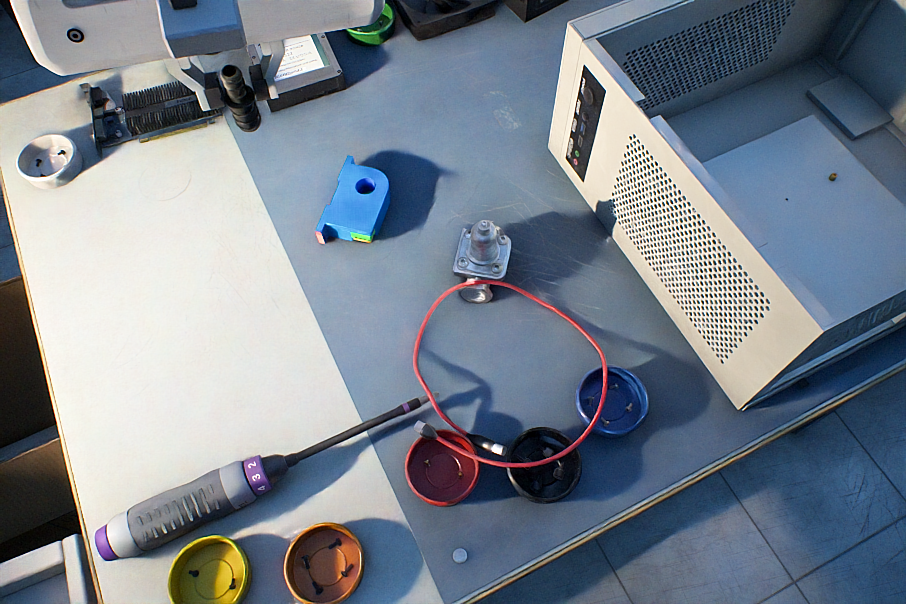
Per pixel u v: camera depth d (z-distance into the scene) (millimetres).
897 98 808
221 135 849
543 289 737
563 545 618
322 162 824
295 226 782
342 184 776
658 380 687
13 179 824
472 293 729
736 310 602
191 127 851
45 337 726
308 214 789
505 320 721
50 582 831
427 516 630
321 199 798
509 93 868
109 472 658
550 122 845
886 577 1319
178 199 805
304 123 853
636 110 616
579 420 669
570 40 671
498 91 870
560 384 687
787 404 672
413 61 898
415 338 714
